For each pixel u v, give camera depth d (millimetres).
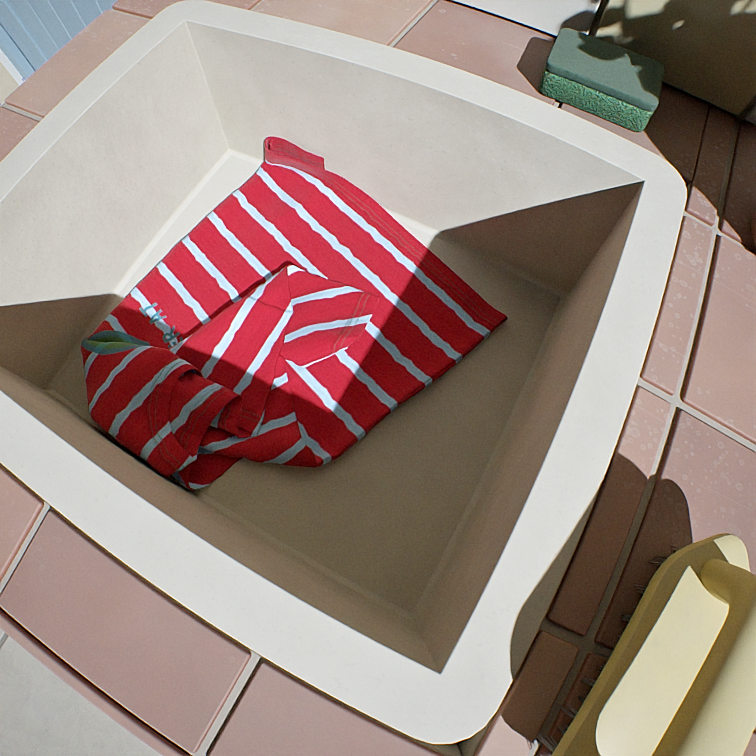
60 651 233
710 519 254
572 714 210
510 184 397
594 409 263
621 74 327
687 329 292
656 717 191
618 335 277
